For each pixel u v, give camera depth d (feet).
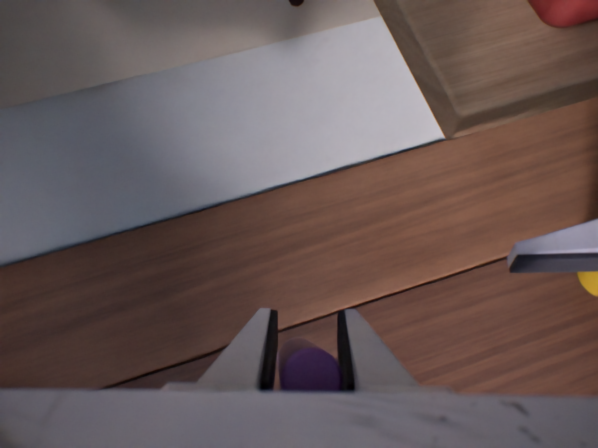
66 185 1.243
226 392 0.223
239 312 1.444
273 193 1.605
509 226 1.557
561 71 0.559
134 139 1.157
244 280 1.484
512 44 0.576
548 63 0.564
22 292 1.469
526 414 0.209
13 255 1.496
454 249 1.525
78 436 0.198
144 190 1.388
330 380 0.342
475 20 0.591
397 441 0.194
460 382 1.362
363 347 0.355
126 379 1.373
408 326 1.425
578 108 1.742
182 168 1.344
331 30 1.030
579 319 1.435
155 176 1.338
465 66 0.563
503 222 1.563
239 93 1.124
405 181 1.623
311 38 1.033
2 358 1.391
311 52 1.074
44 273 1.493
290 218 1.568
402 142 1.640
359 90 1.271
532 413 0.209
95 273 1.493
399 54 1.184
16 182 1.166
